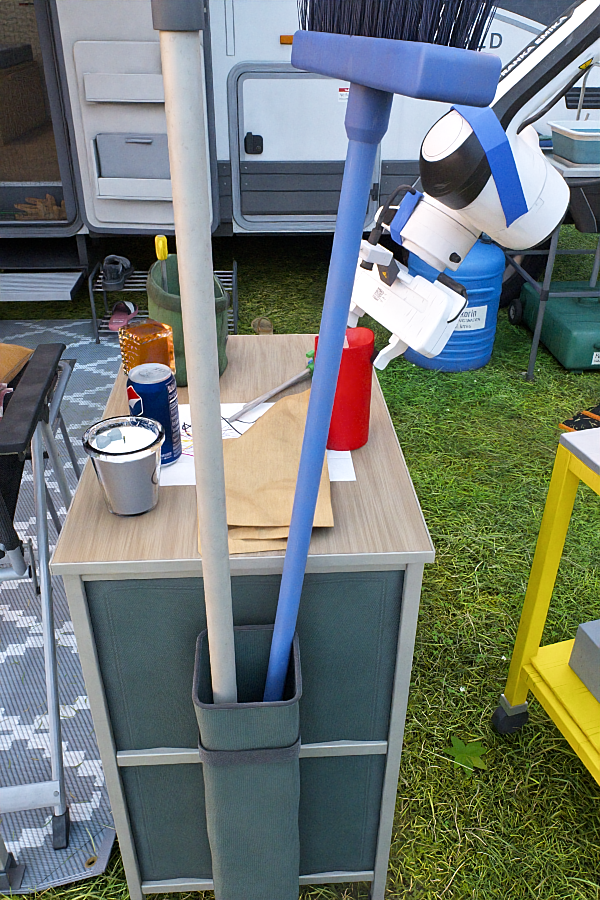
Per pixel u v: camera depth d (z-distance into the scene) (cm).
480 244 278.4
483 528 203.4
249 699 89.1
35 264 320.4
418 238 86.6
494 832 128.8
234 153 296.7
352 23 52.1
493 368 292.6
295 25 275.3
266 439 91.4
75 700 151.6
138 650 86.6
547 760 141.2
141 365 90.4
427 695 154.2
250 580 82.1
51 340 311.8
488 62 43.7
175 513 84.7
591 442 110.7
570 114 297.3
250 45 277.8
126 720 92.7
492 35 280.9
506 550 194.8
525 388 277.2
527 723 148.4
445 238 86.0
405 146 299.9
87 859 122.3
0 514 117.0
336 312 62.8
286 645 81.2
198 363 56.1
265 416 94.2
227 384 113.3
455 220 85.6
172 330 107.5
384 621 86.3
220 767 78.8
